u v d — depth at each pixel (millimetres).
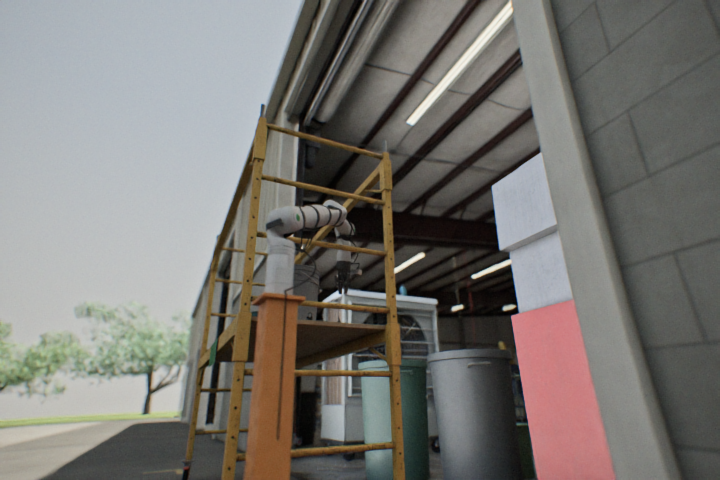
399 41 5201
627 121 1067
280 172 5087
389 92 6103
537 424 1848
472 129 7212
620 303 972
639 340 958
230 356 2842
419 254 13331
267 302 1217
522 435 2842
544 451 1796
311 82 4964
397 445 1723
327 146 7226
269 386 1138
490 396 2350
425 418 2902
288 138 5323
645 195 996
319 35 4346
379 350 4355
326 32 4162
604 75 1150
